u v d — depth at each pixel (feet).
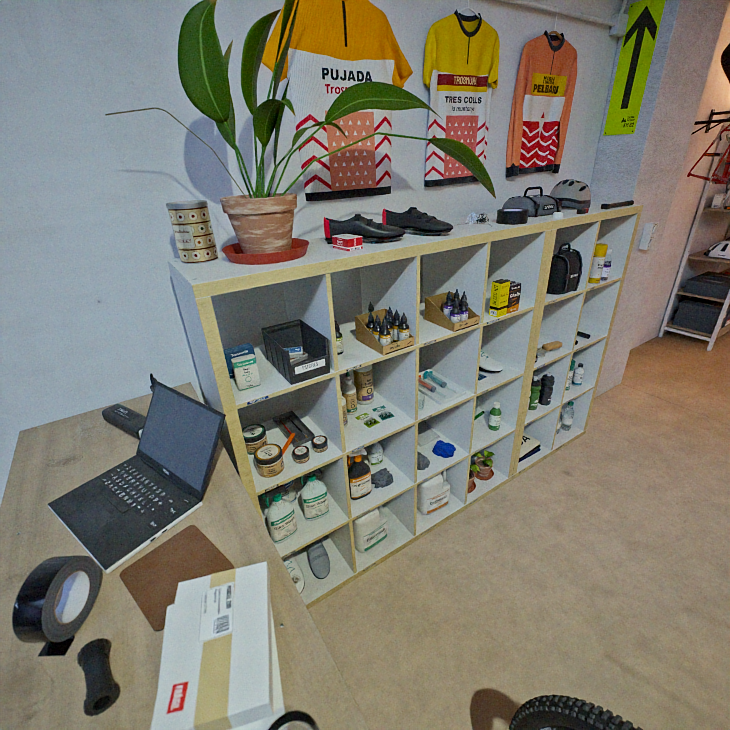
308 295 4.395
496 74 5.856
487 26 5.483
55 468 3.576
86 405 4.570
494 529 6.711
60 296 4.073
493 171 6.706
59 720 1.915
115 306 4.374
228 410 3.826
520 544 6.431
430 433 6.945
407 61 5.006
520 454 7.863
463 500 7.038
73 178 3.801
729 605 5.440
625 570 5.957
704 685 4.643
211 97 3.263
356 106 3.817
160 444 3.431
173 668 1.921
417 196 6.043
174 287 4.633
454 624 5.368
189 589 2.280
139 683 2.040
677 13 6.461
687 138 8.049
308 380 4.235
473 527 6.765
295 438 5.160
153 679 2.054
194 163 4.300
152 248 4.370
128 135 3.911
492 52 5.675
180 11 3.793
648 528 6.601
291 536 5.202
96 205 3.970
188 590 2.275
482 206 6.856
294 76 4.406
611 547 6.313
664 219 8.754
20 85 3.398
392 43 4.894
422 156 5.839
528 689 4.680
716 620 5.275
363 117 4.959
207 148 4.316
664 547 6.274
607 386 10.330
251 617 2.124
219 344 3.543
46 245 3.869
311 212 5.217
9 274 3.796
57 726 1.895
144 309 4.543
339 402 4.579
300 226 5.203
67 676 2.083
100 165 3.876
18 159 3.552
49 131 3.596
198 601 2.215
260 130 3.447
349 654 5.094
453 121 5.789
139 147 3.992
